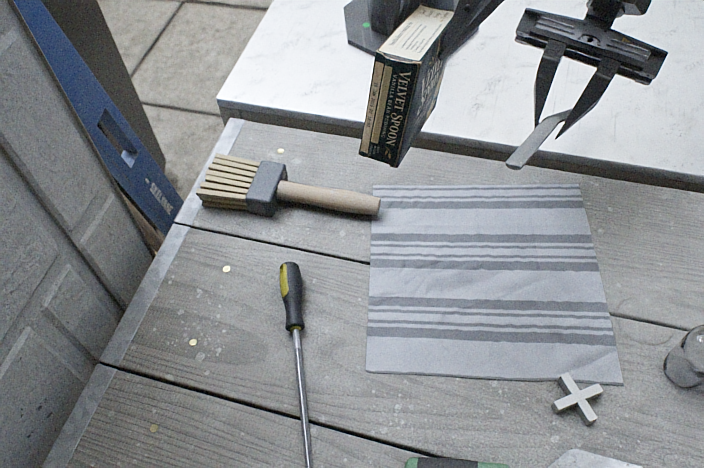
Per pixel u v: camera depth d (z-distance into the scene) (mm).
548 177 762
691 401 585
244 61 923
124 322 689
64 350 660
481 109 820
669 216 712
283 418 609
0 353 565
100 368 657
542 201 739
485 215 733
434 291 678
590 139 772
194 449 598
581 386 603
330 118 839
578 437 574
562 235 708
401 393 614
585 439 573
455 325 651
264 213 757
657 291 657
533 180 761
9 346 574
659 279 665
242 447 595
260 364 645
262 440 598
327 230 742
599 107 804
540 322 645
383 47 412
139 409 627
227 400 639
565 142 773
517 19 928
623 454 562
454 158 794
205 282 712
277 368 641
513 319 650
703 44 860
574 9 931
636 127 778
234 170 773
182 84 2167
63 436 616
